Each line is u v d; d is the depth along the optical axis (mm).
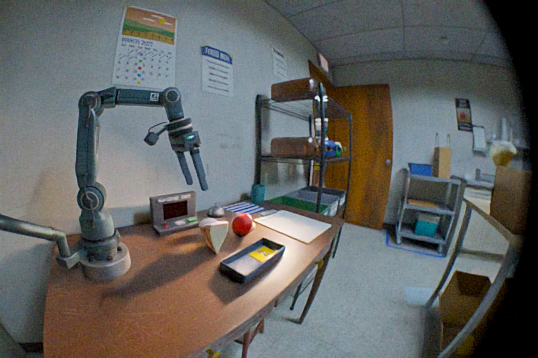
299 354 557
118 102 385
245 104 1050
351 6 846
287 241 571
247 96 1055
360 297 825
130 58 632
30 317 392
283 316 875
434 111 997
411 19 543
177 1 701
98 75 573
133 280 378
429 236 948
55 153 517
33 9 316
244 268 438
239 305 310
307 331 705
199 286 376
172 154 807
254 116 1107
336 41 1491
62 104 509
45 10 354
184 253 524
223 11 882
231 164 1025
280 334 733
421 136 1230
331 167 2352
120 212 688
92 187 372
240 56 995
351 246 1544
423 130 1192
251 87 1071
